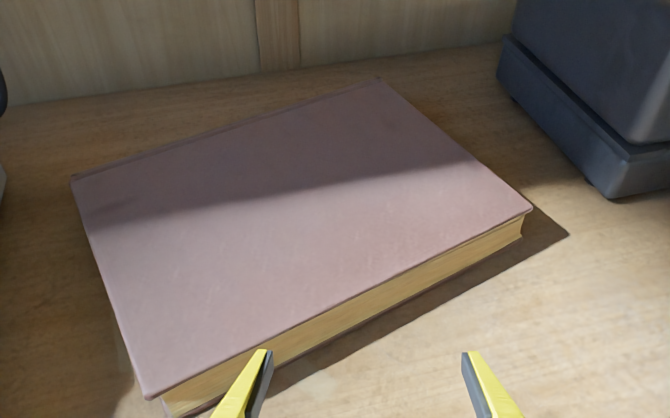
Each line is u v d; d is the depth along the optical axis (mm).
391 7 522
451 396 292
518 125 471
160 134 455
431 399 290
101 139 449
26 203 394
